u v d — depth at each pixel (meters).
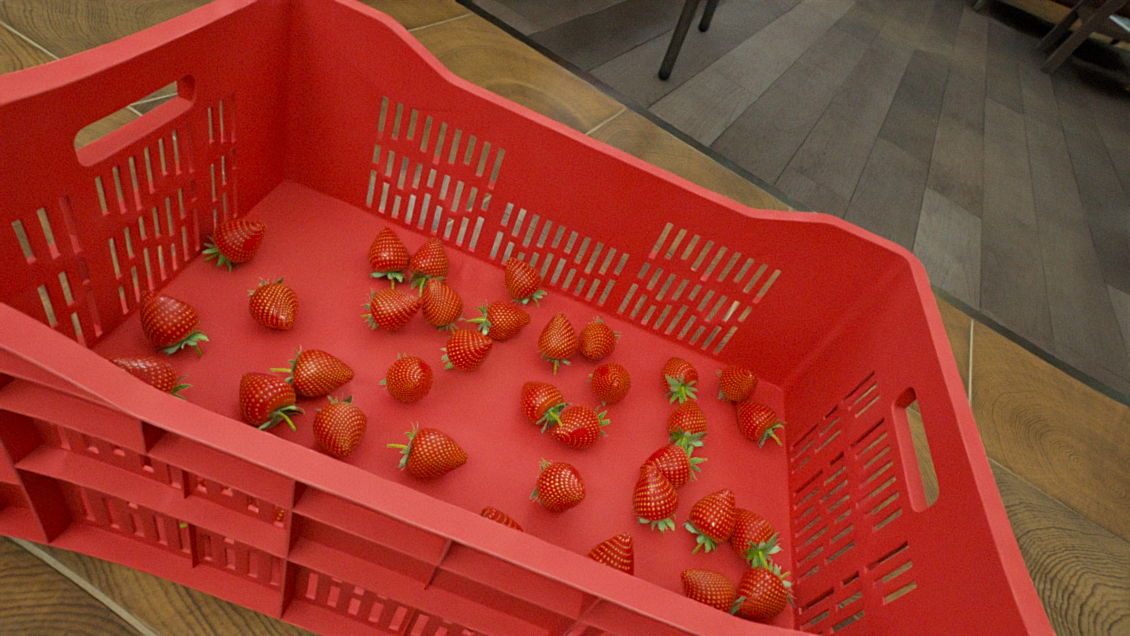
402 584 0.349
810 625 0.521
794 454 0.626
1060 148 1.875
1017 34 2.988
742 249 0.606
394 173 0.633
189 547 0.390
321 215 0.646
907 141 1.471
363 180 0.646
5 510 0.393
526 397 0.545
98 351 0.473
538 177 0.602
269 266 0.580
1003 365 0.936
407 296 0.550
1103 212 1.585
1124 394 0.994
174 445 0.304
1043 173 1.658
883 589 0.436
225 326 0.523
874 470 0.498
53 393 0.302
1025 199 1.475
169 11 0.819
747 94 1.327
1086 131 2.104
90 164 0.400
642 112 1.097
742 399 0.638
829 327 0.643
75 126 0.377
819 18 1.976
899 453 0.478
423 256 0.602
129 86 0.403
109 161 0.411
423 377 0.500
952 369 0.476
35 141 0.359
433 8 1.092
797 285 0.619
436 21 1.063
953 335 0.946
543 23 1.212
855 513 0.499
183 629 0.390
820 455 0.581
